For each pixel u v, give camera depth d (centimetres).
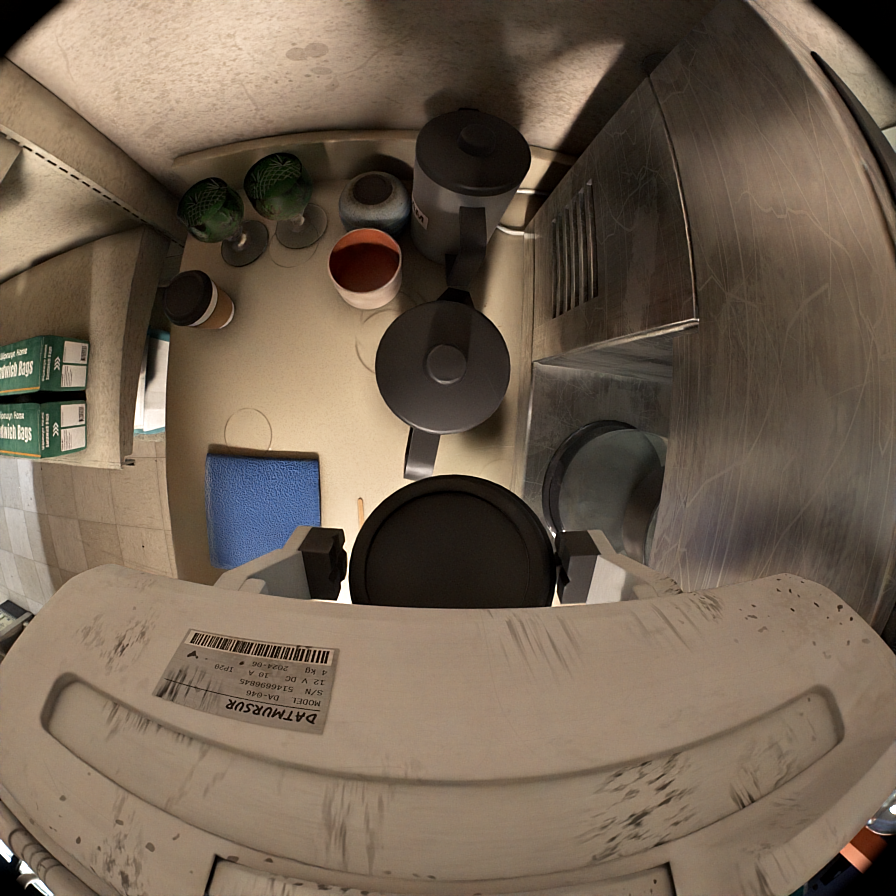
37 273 35.7
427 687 5.4
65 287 37.5
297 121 30.5
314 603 7.3
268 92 24.0
